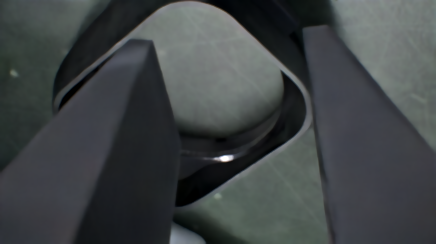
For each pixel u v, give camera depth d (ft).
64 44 0.923
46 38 0.923
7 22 0.921
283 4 0.838
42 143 0.187
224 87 0.915
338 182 0.169
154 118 0.212
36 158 0.184
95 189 0.177
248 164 0.891
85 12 0.898
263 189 0.975
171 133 0.225
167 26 0.889
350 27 0.853
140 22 0.800
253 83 0.906
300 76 0.805
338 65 0.194
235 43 0.886
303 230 0.996
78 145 0.186
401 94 0.881
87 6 0.894
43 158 0.184
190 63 0.907
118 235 0.190
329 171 0.171
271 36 0.804
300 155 0.943
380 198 0.164
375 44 0.858
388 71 0.870
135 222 0.201
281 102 0.912
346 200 0.165
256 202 0.987
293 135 0.838
